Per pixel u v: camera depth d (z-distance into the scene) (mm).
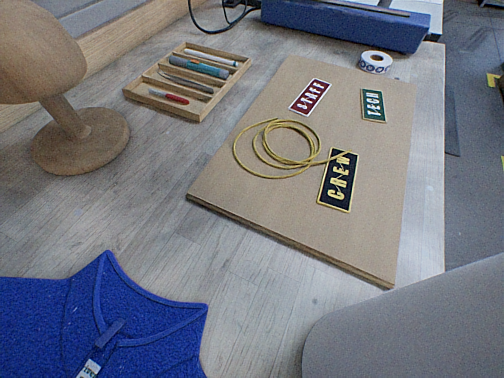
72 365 237
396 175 371
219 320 267
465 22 2836
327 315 255
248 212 331
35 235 322
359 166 380
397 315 113
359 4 616
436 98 506
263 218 326
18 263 301
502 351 61
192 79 527
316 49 620
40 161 372
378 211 334
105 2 533
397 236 313
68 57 286
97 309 264
